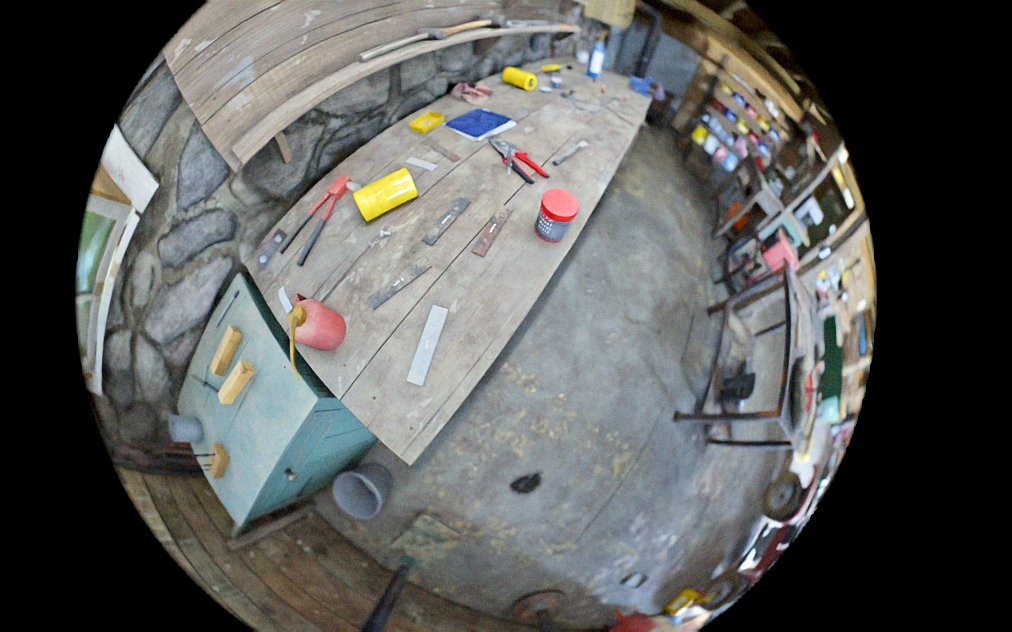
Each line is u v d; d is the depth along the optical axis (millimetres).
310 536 691
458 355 438
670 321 1356
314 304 372
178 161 189
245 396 392
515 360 1306
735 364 993
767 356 1172
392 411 401
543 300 1425
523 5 595
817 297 1272
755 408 1022
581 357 1300
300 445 441
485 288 483
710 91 1392
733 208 1401
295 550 517
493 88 818
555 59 1078
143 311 209
